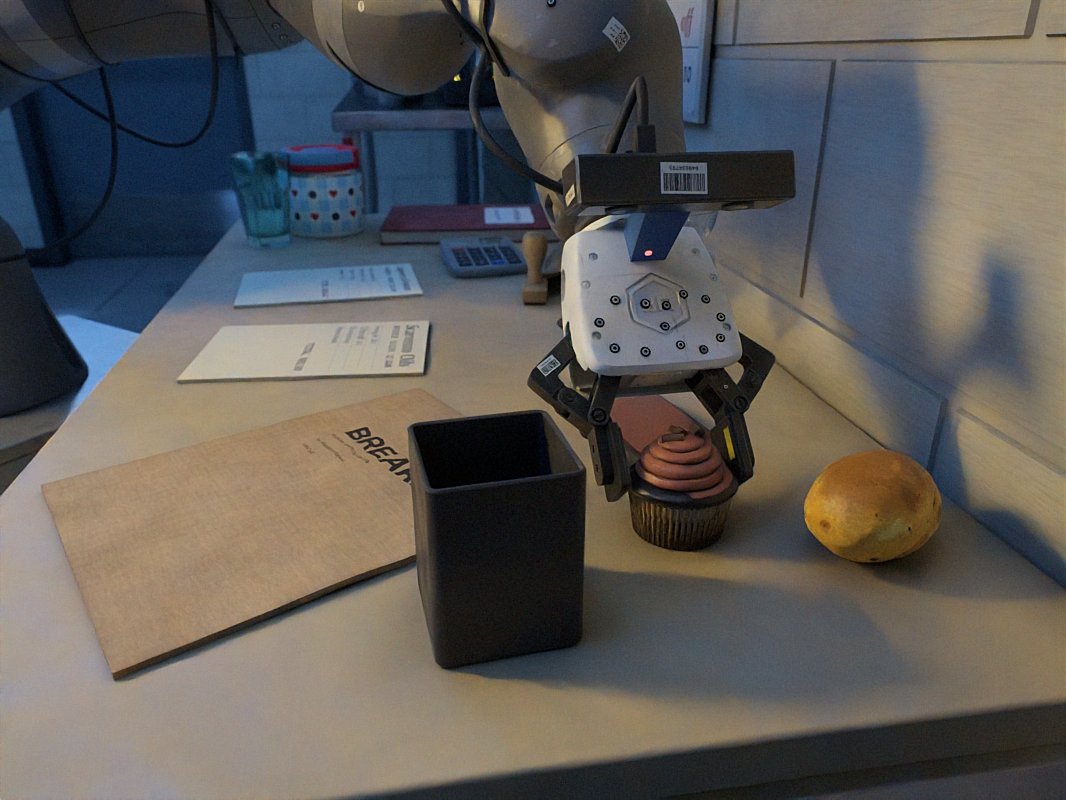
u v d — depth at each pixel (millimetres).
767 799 368
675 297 492
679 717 348
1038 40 435
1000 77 458
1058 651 387
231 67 4048
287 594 420
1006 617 409
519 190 2184
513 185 2285
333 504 504
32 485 538
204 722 347
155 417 636
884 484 423
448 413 631
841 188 623
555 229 544
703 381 499
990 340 478
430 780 319
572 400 476
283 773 323
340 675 372
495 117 1547
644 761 331
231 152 4199
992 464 483
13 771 325
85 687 367
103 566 445
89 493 518
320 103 4024
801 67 672
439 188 4278
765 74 735
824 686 365
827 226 646
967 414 505
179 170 4193
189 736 340
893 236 563
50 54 765
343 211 1241
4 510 509
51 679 372
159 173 4183
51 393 942
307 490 519
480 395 674
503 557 357
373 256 1135
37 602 424
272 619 409
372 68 628
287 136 4059
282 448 575
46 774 324
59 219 4127
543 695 360
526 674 372
